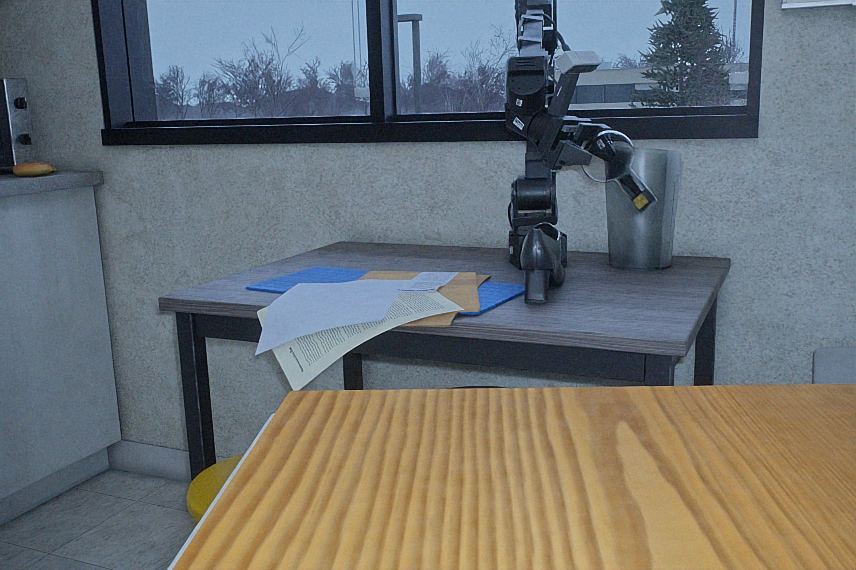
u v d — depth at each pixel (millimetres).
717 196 1727
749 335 1756
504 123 1867
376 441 718
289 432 744
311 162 2102
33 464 2271
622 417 753
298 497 619
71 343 2365
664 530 554
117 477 2538
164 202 2317
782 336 1730
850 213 1634
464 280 1528
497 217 1931
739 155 1694
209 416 1587
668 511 580
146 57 2469
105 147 2363
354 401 817
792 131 1646
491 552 534
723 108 1748
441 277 1560
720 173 1716
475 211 1950
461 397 818
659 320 1259
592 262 1724
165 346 2421
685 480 625
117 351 2502
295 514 593
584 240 1859
